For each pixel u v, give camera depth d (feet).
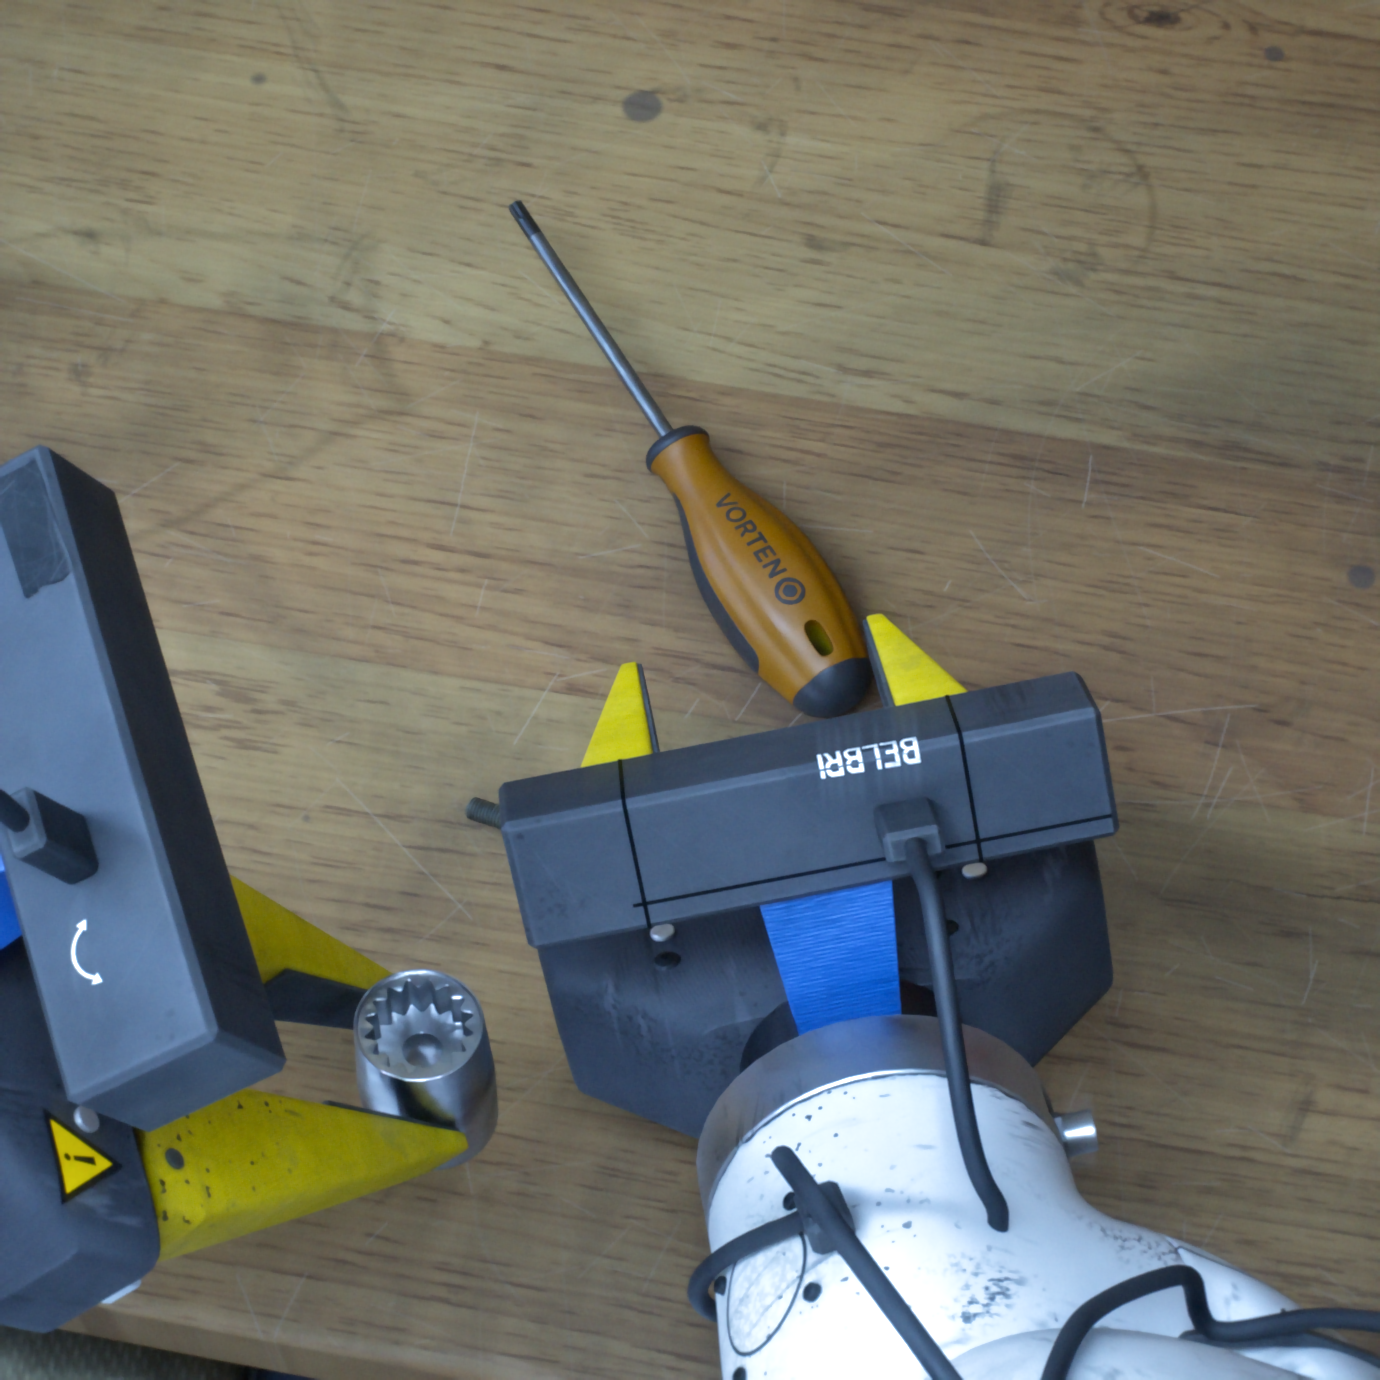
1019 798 2.433
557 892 2.432
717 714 3.258
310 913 3.166
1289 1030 3.116
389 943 3.153
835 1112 2.398
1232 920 3.164
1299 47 3.611
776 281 3.474
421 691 3.268
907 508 3.357
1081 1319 2.052
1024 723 2.418
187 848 1.999
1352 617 3.305
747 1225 2.380
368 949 3.150
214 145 3.550
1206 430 3.398
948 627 3.299
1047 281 3.475
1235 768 3.233
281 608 3.307
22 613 2.054
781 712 3.259
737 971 2.631
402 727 3.251
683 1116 2.659
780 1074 2.455
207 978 1.937
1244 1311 2.352
